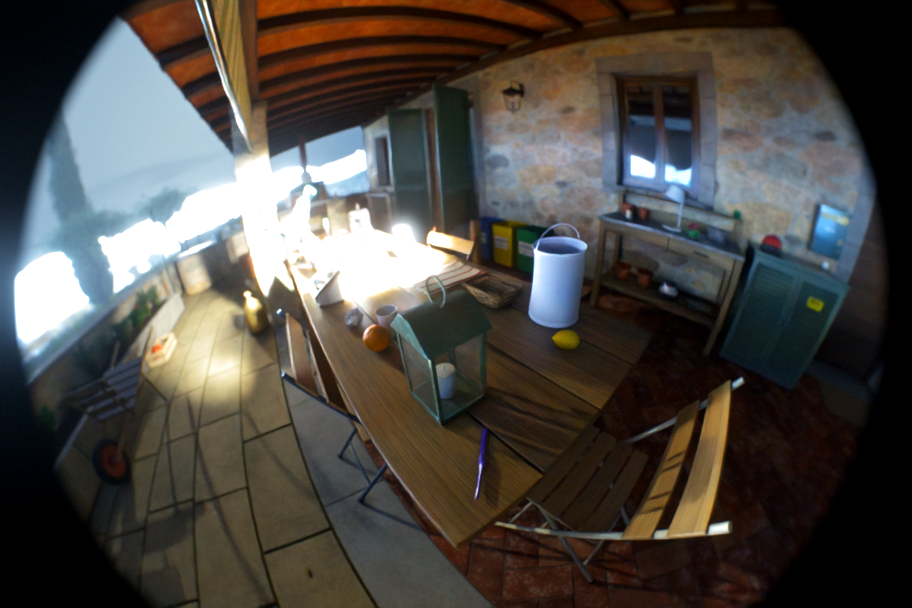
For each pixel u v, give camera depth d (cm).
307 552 64.7
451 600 52.4
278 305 234.1
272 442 118.5
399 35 167.8
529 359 71.4
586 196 257.9
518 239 314.4
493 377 66.5
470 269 130.8
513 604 48.7
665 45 111.1
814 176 58.0
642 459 59.7
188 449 95.2
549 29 181.3
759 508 40.8
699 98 115.5
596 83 186.7
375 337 74.6
